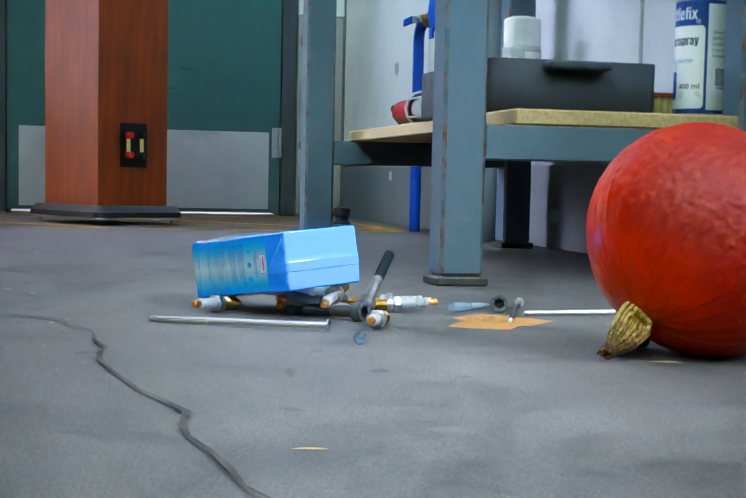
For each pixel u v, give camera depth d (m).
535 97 1.625
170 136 4.035
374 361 0.869
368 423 0.647
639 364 0.882
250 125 4.089
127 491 0.498
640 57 2.064
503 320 1.132
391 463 0.557
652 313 0.884
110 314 1.124
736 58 1.585
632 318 0.888
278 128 4.100
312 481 0.521
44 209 3.193
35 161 3.951
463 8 1.488
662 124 1.558
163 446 0.582
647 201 0.863
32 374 0.781
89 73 3.067
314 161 2.314
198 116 4.051
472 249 1.512
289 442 0.597
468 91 1.497
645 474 0.547
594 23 2.232
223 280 1.173
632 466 0.562
